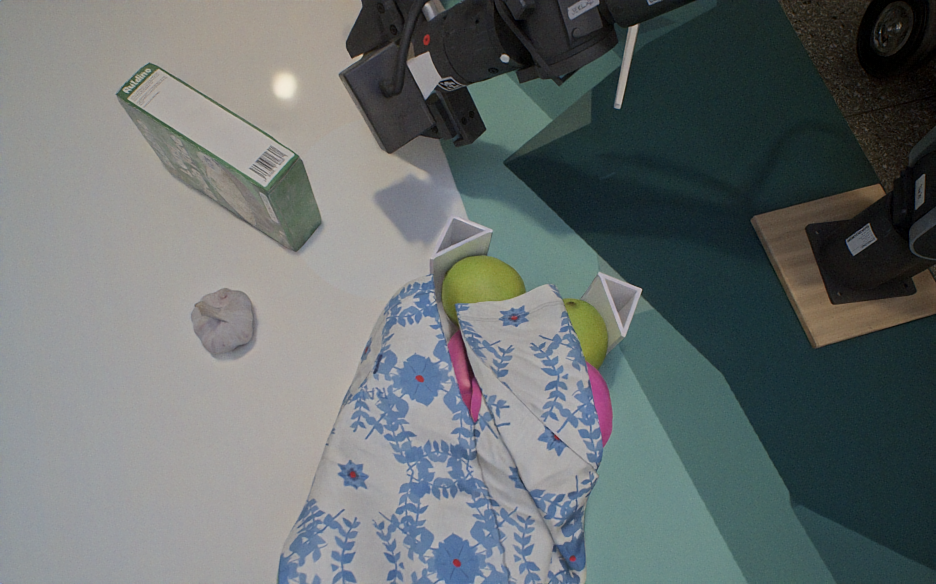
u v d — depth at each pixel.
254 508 0.514
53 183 0.597
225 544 0.505
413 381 0.416
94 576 0.495
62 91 0.628
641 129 0.640
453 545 0.408
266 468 0.524
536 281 0.585
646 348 0.569
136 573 0.496
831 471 0.541
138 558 0.500
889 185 1.713
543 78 0.408
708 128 0.643
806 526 0.526
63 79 0.633
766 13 0.692
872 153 1.742
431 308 0.438
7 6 0.657
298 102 0.634
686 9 0.689
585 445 0.371
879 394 0.564
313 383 0.548
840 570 0.517
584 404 0.381
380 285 0.578
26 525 0.504
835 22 1.879
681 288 0.588
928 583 0.516
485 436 0.383
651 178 0.623
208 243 0.584
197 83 0.637
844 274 0.566
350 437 0.421
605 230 0.603
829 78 1.815
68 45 0.645
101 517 0.508
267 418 0.537
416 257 0.588
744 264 0.598
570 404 0.381
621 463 0.536
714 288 0.589
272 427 0.535
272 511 0.514
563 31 0.375
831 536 0.525
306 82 0.642
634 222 0.607
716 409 0.554
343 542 0.363
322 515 0.380
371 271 0.582
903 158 1.741
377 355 0.462
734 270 0.595
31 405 0.533
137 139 0.615
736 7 0.693
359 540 0.371
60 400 0.535
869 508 0.533
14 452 0.521
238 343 0.534
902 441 0.551
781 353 0.572
